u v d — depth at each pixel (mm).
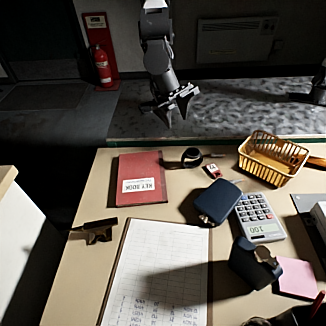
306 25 2317
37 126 2201
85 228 549
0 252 529
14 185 579
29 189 1654
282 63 2609
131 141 830
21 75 2837
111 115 2264
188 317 453
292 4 2188
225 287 490
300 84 1014
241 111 893
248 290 484
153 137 811
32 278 643
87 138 2029
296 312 427
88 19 2306
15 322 573
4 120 2305
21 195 604
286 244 548
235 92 996
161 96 578
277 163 726
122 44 2495
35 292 656
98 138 2021
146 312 462
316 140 795
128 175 707
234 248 439
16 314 577
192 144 830
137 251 550
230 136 794
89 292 498
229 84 1048
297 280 483
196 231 578
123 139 820
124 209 640
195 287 489
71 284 511
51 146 1979
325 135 775
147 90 1050
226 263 524
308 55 2536
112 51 2536
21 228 602
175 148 805
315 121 825
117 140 825
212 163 735
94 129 2117
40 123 2232
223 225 591
